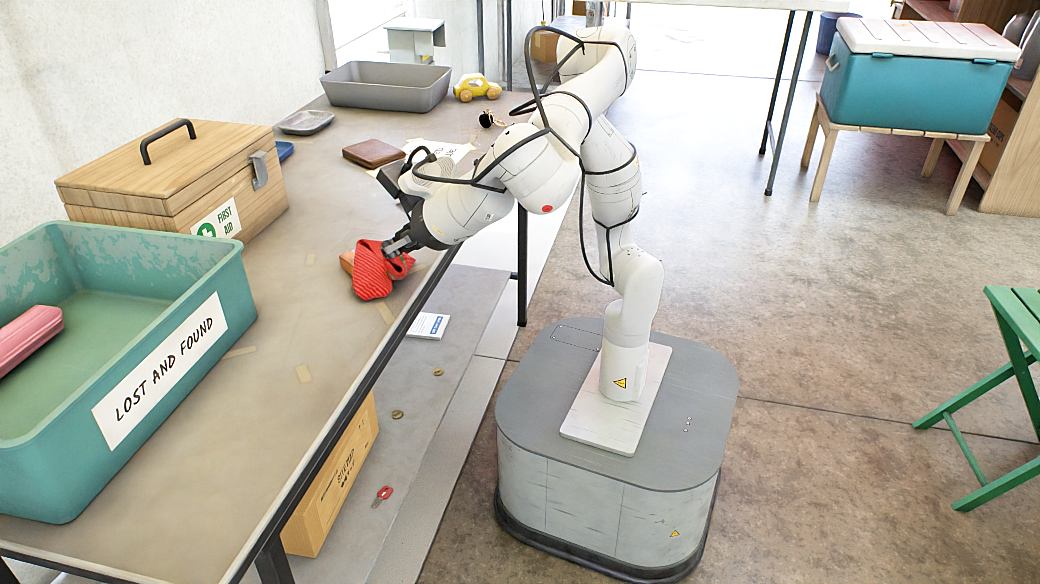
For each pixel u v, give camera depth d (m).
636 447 1.279
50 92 1.239
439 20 2.312
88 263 0.967
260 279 1.037
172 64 1.524
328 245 1.125
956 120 2.523
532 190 0.734
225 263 0.849
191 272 0.935
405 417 1.485
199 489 0.700
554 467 1.278
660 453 1.270
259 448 0.748
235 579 0.626
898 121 2.573
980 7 3.182
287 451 0.744
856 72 2.515
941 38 2.476
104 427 0.688
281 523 0.723
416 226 0.870
